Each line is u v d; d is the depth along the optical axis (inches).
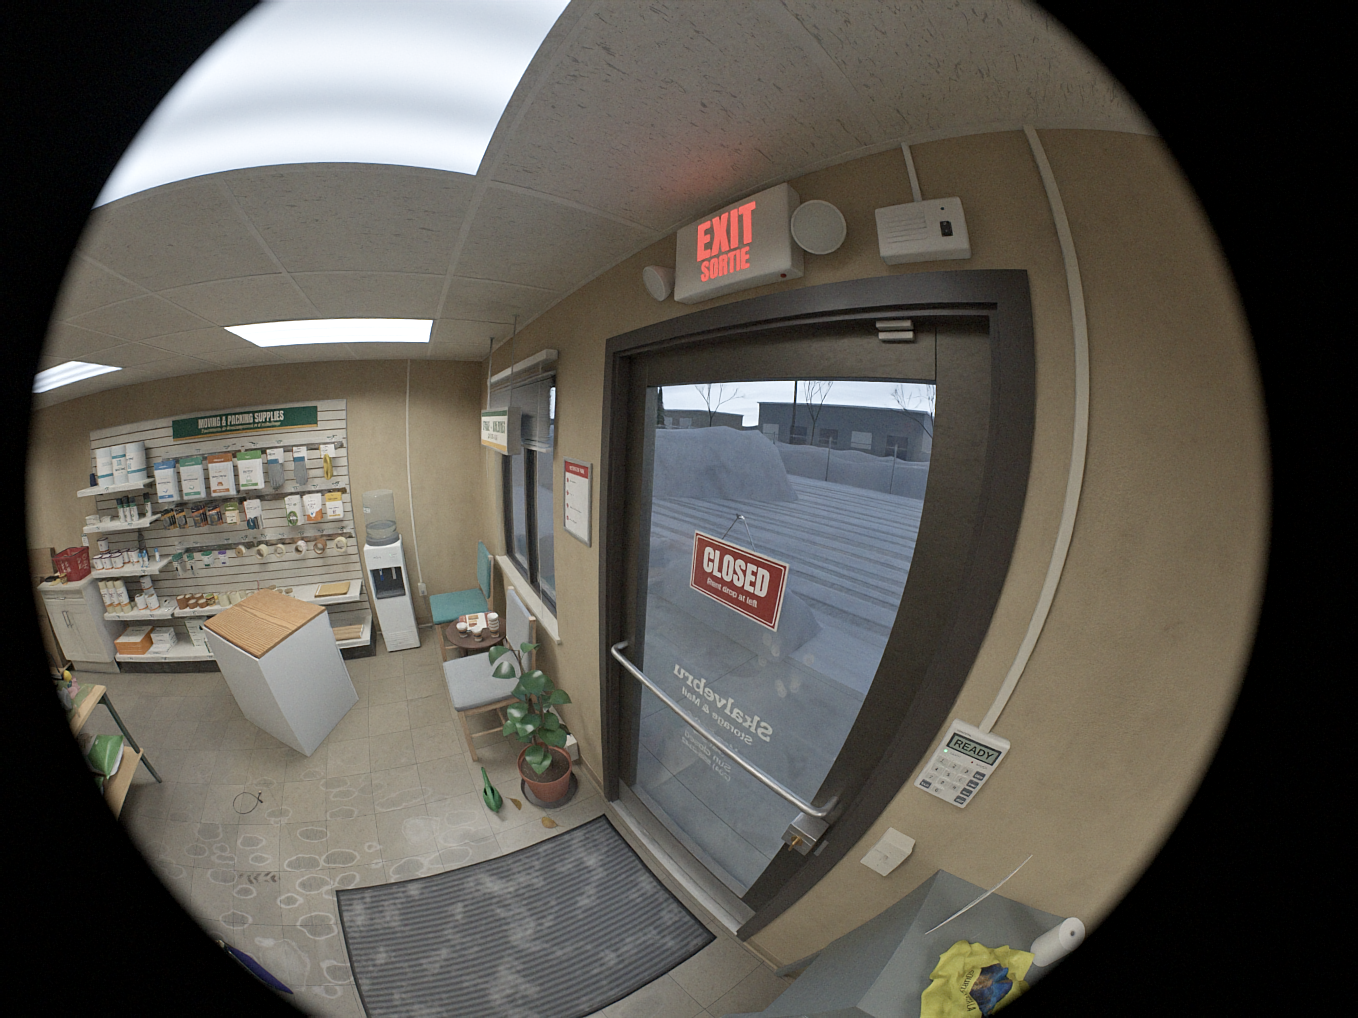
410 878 29.30
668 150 18.11
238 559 65.35
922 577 17.94
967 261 11.97
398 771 52.10
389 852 32.66
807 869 20.29
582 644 55.98
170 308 15.91
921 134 10.47
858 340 20.15
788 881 22.30
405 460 100.97
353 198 17.35
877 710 19.82
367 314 48.08
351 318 47.57
